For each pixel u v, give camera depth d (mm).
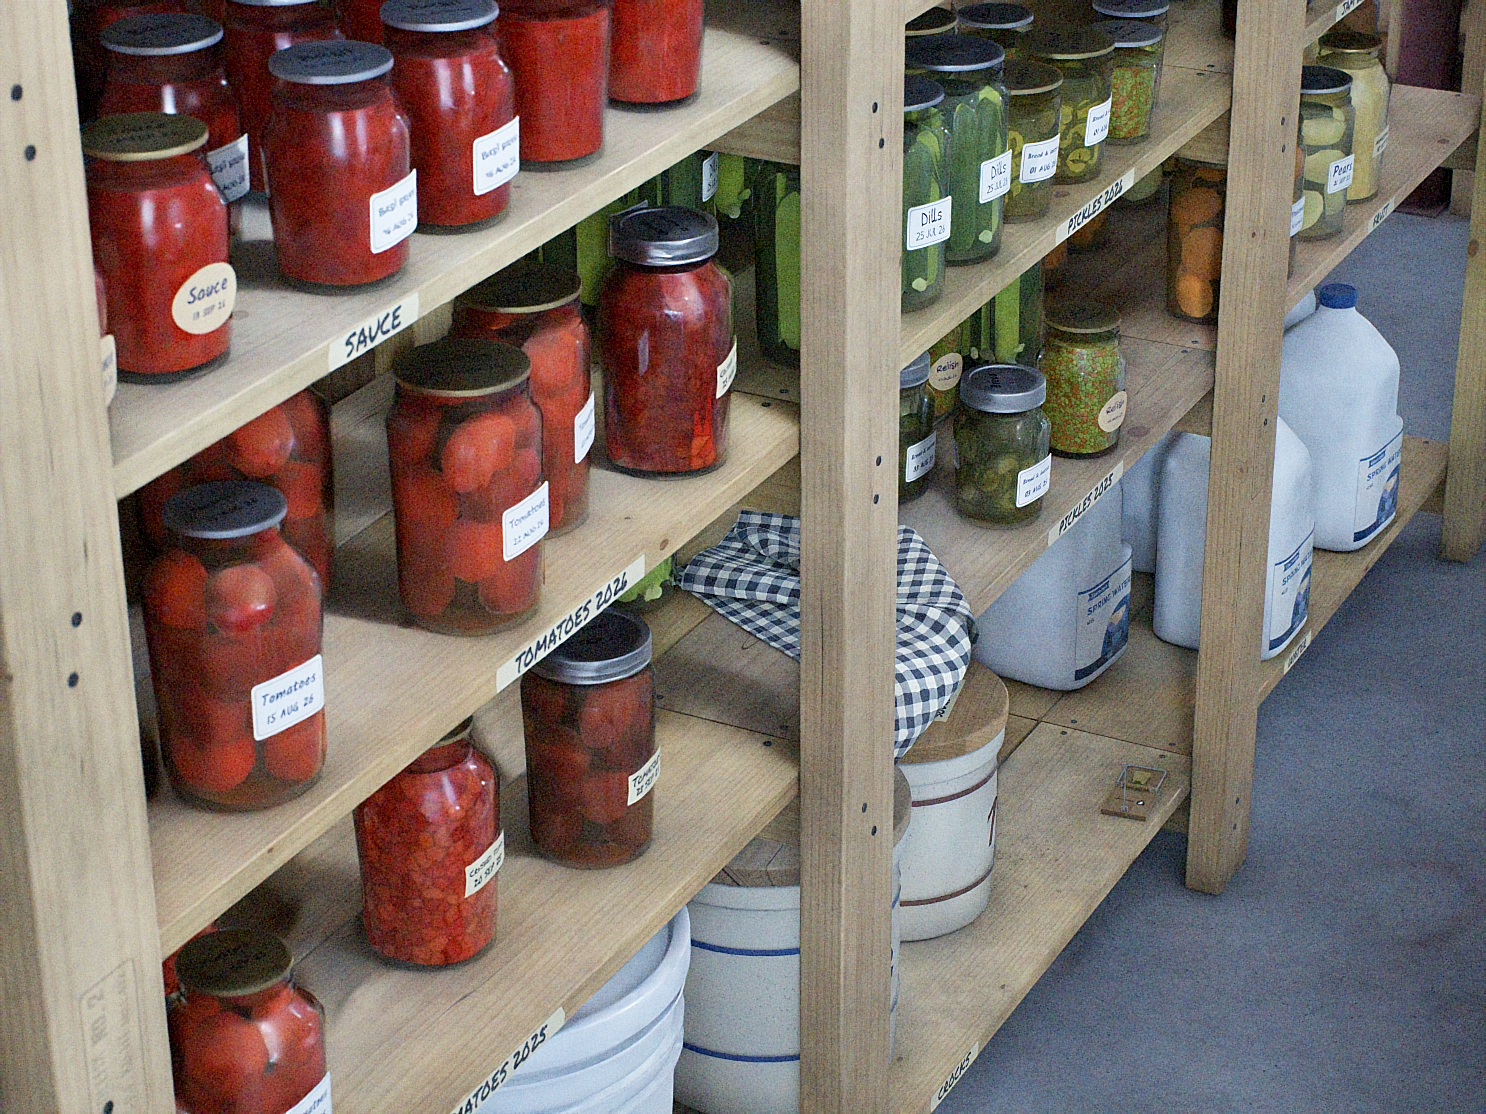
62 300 1509
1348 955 3305
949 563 2791
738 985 2769
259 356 1764
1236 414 3179
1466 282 3966
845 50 2209
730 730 2529
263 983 1903
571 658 2274
